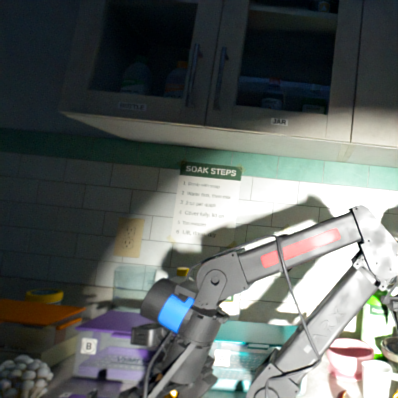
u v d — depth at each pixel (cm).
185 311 47.8
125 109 77.1
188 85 75.1
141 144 107.2
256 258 49.6
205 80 79.5
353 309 49.6
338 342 89.9
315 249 50.2
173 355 47.6
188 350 47.0
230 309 90.4
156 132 89.8
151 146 107.4
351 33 83.9
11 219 101.2
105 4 79.7
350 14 84.4
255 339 71.7
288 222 108.5
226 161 108.9
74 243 102.1
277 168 110.2
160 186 106.3
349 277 50.3
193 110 78.4
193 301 49.3
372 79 83.0
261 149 101.7
